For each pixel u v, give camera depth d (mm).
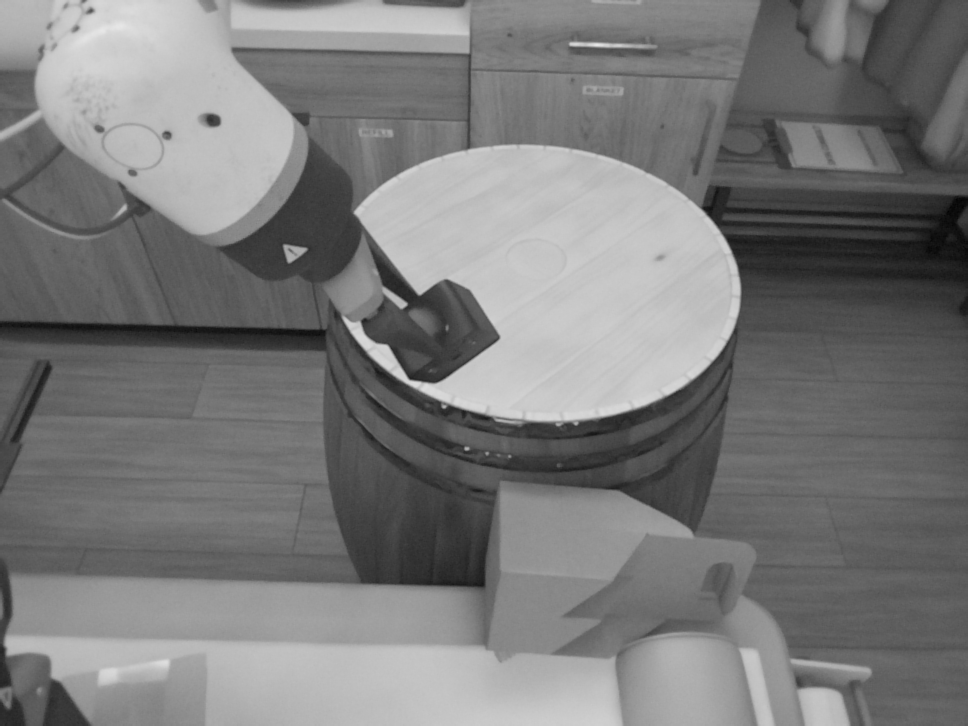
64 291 1879
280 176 476
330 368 988
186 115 421
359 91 1467
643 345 873
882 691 1505
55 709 463
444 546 964
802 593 1638
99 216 1702
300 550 1675
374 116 1507
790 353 2097
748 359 2078
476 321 676
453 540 950
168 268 1818
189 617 876
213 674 834
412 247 974
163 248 1771
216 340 2073
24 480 1770
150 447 1840
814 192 2300
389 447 911
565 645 839
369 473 974
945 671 1534
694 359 861
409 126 1523
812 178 1868
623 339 878
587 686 837
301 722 804
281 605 889
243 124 449
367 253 588
